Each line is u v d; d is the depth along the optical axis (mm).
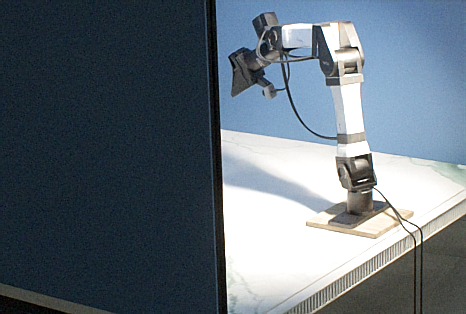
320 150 3658
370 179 3035
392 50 3505
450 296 4633
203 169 2318
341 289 2723
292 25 3128
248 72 3272
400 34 3478
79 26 2408
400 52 3492
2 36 2536
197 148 2314
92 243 2536
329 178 3390
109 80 2398
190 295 2416
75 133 2486
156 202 2407
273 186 3337
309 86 3696
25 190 2611
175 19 2268
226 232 2998
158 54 2311
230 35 3816
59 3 2423
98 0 2363
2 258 2707
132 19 2327
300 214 3108
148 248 2449
